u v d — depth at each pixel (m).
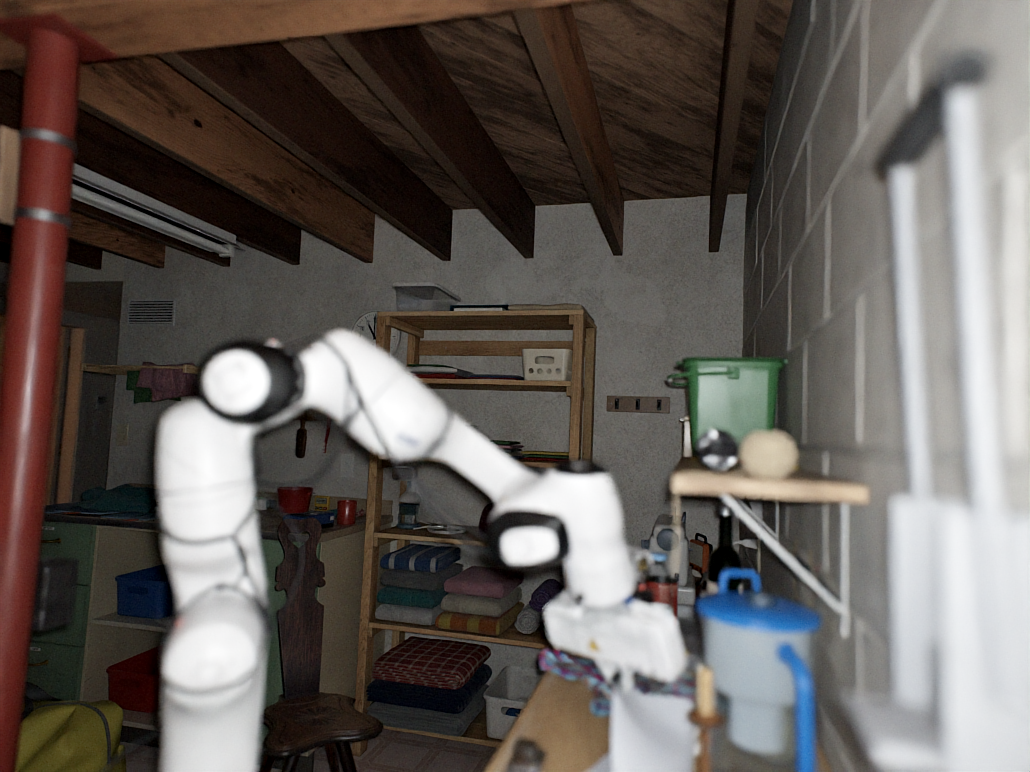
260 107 1.744
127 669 2.886
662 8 1.615
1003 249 0.454
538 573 2.894
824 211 1.072
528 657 2.877
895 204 0.504
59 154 1.149
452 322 2.855
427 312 2.710
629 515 2.812
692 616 1.641
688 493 2.757
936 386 0.567
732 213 2.797
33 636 2.784
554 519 0.820
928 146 0.468
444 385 2.794
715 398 1.438
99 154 2.218
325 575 2.534
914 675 0.470
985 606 0.375
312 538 2.390
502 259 3.047
